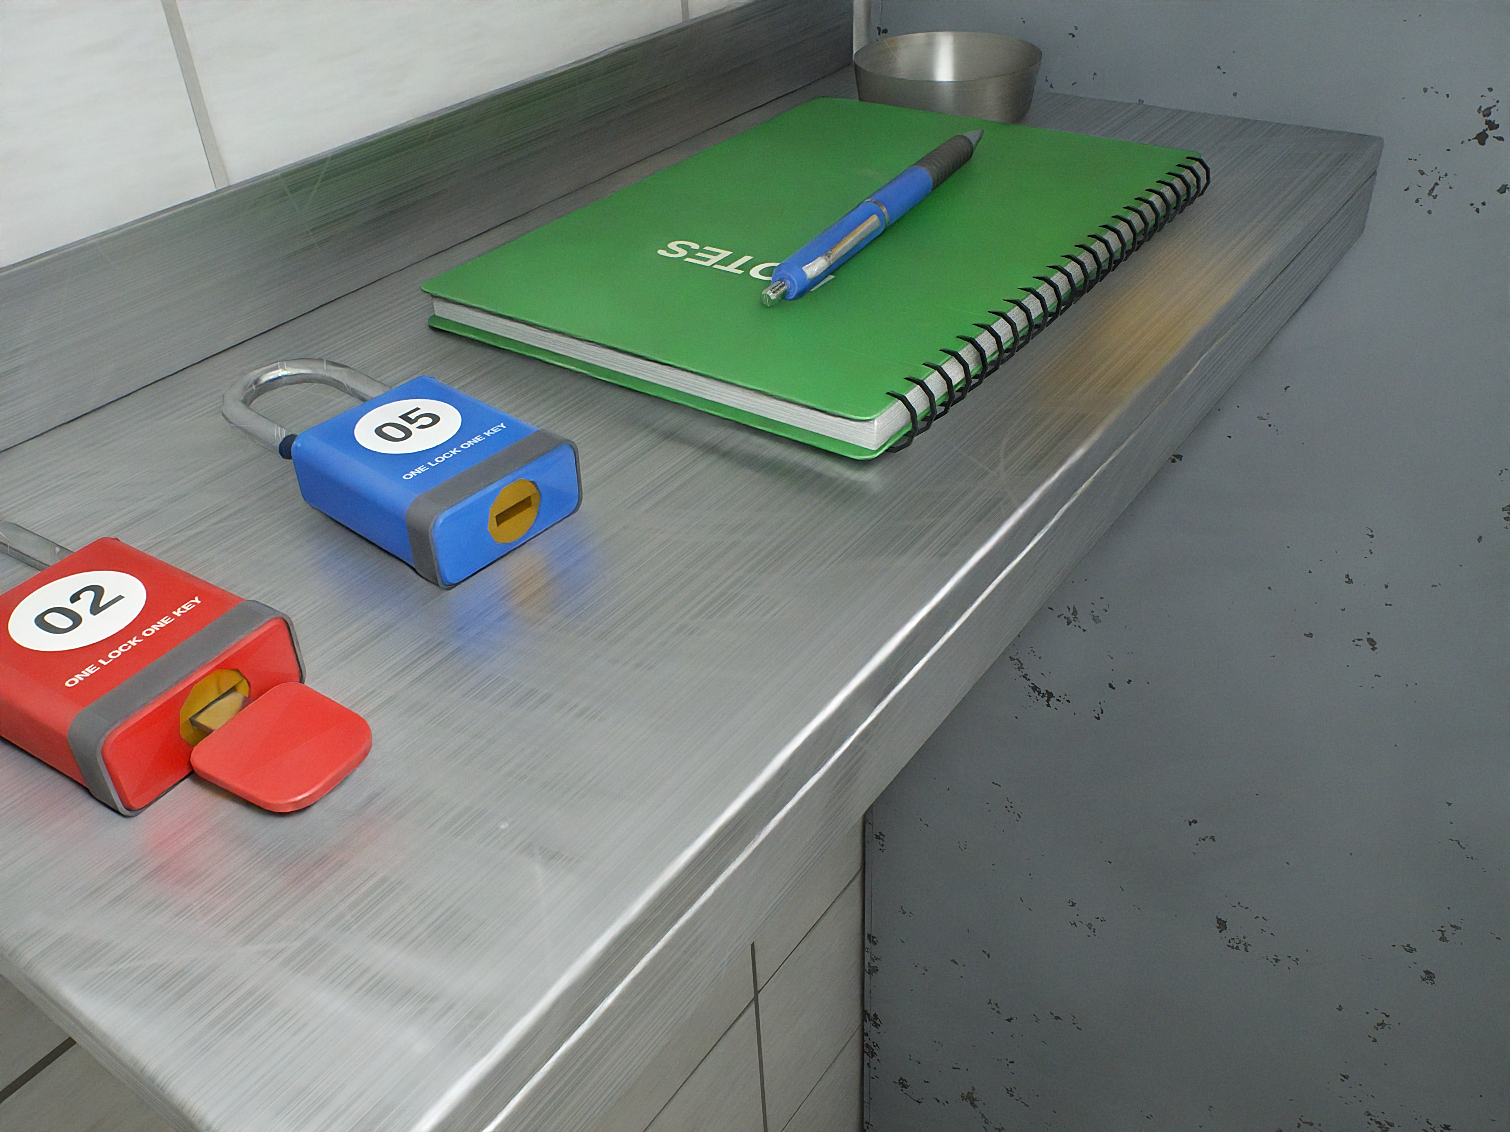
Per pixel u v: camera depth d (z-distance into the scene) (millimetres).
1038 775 732
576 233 376
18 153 300
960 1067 927
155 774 209
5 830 207
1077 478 289
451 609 250
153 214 324
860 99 489
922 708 255
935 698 260
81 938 189
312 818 206
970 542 260
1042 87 531
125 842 204
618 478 286
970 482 278
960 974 871
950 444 291
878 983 936
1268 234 380
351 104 368
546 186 429
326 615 250
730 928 215
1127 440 313
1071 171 398
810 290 335
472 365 336
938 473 281
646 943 193
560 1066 183
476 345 346
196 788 213
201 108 334
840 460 288
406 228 387
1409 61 449
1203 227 387
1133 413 308
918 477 280
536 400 318
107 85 311
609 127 445
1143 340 329
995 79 458
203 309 341
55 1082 390
